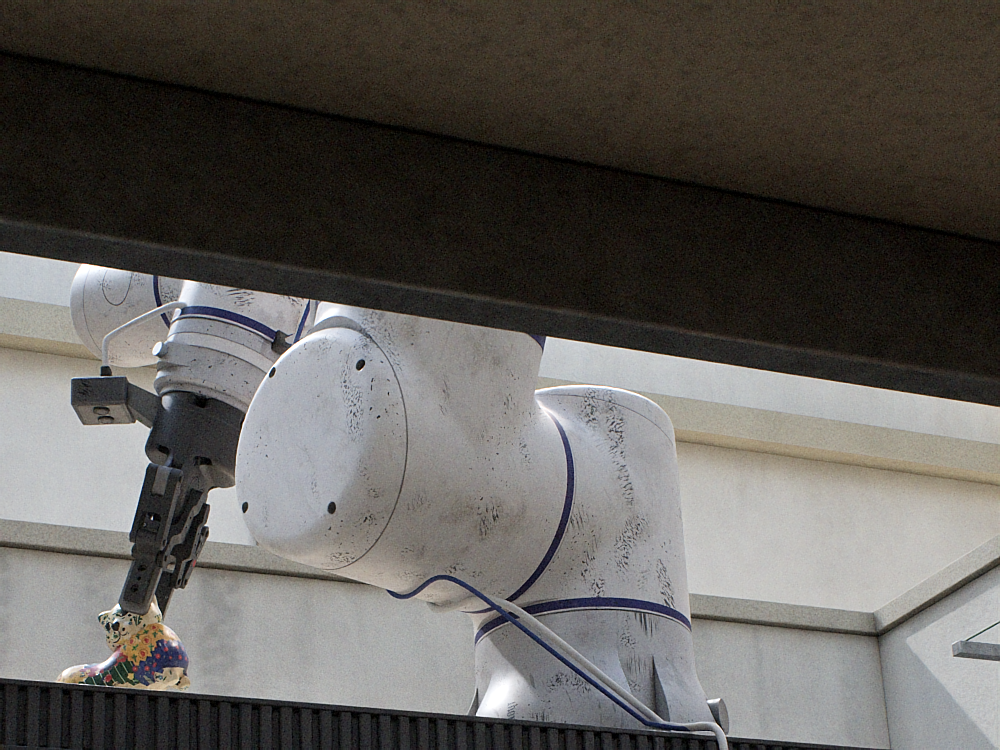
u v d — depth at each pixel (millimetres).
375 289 524
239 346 1461
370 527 1262
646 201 561
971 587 4139
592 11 495
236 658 3862
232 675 3848
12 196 488
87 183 497
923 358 582
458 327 1280
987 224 599
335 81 518
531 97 528
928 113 543
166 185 505
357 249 520
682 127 544
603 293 546
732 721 4241
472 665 4049
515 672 1366
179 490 1428
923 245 595
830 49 514
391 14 493
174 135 510
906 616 4336
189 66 510
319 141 526
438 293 527
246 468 1329
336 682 3925
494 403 1295
